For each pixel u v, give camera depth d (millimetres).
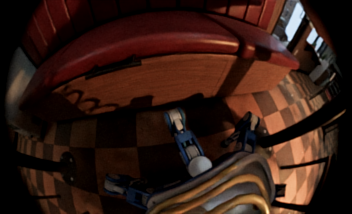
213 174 204
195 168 230
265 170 179
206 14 367
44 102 239
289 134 257
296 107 632
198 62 309
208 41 205
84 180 346
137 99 432
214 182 181
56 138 441
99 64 197
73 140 465
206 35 198
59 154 384
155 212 137
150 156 473
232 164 206
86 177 360
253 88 527
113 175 230
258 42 225
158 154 480
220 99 650
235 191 172
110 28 256
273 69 368
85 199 275
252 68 357
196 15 317
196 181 197
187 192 171
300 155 364
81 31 318
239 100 650
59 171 258
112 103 418
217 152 483
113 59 199
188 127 555
